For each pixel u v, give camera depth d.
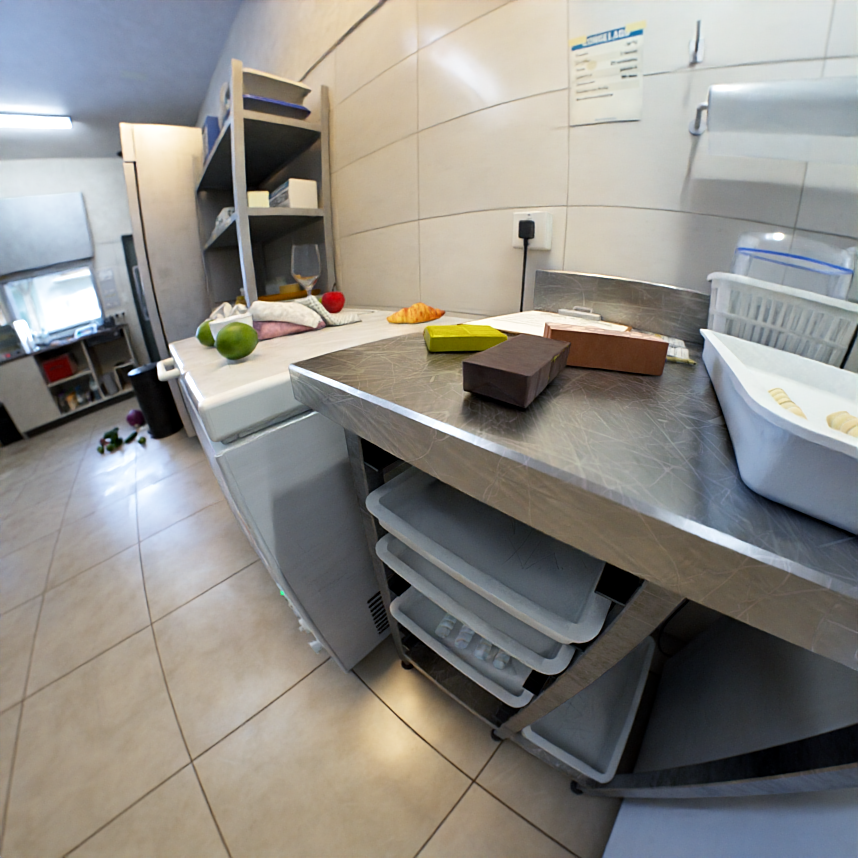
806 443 0.072
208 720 0.483
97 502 1.151
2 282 1.397
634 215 0.446
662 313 0.473
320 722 0.544
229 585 0.888
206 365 0.408
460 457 0.156
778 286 0.244
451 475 0.166
